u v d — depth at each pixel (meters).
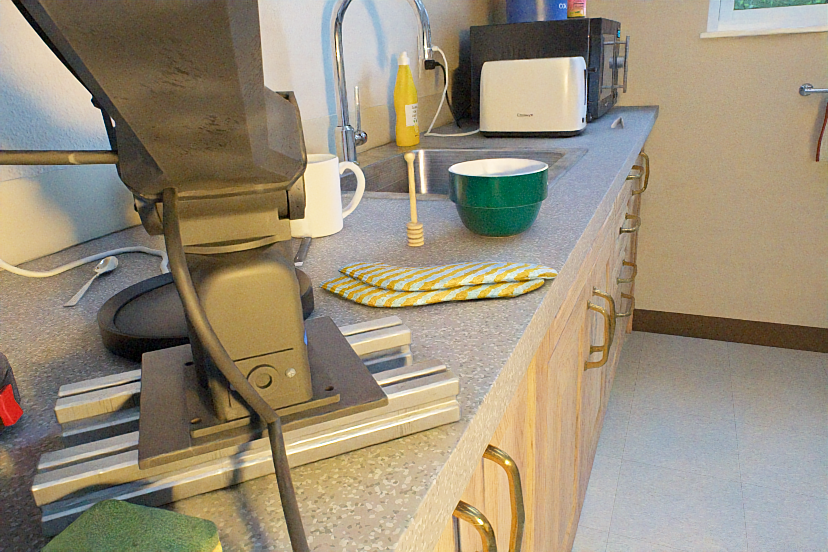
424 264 0.657
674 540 1.459
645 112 2.006
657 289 2.450
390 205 0.929
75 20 0.130
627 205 1.860
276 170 0.274
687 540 1.457
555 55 1.767
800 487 1.607
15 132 0.724
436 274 0.578
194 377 0.358
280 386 0.316
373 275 0.584
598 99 1.762
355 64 1.436
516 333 0.484
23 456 0.362
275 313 0.306
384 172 1.340
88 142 0.814
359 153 1.465
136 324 0.501
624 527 1.507
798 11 2.057
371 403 0.331
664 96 2.215
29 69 0.733
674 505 1.569
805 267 2.214
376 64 1.531
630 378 2.179
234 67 0.164
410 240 0.720
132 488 0.309
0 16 0.698
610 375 1.781
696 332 2.440
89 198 0.815
